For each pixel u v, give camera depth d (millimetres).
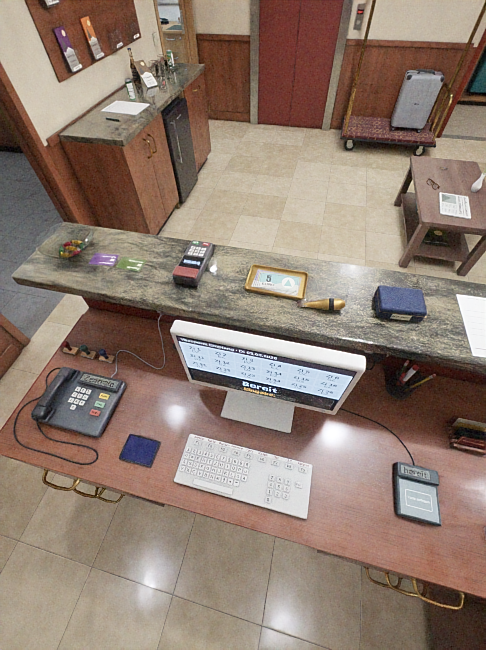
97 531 1446
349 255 2568
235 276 933
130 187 2203
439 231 2509
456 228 2082
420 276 918
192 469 903
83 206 2373
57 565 1372
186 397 1061
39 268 972
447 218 2114
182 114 2636
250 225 2841
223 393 1067
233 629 1238
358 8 3134
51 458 949
